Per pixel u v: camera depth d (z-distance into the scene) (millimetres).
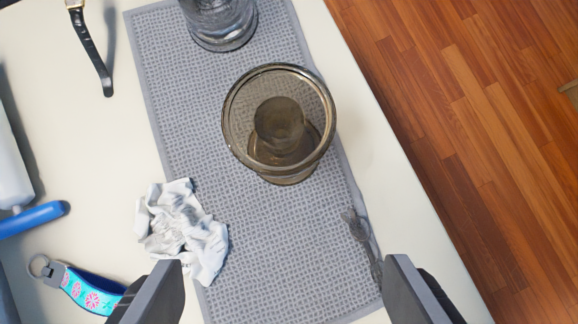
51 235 405
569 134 1176
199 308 389
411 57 1229
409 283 99
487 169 1164
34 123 426
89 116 426
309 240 395
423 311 88
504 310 1097
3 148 387
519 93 1201
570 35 1229
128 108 426
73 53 439
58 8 448
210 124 414
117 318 92
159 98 424
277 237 396
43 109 428
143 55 433
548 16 1241
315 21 438
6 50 441
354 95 423
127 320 86
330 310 383
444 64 1222
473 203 1148
